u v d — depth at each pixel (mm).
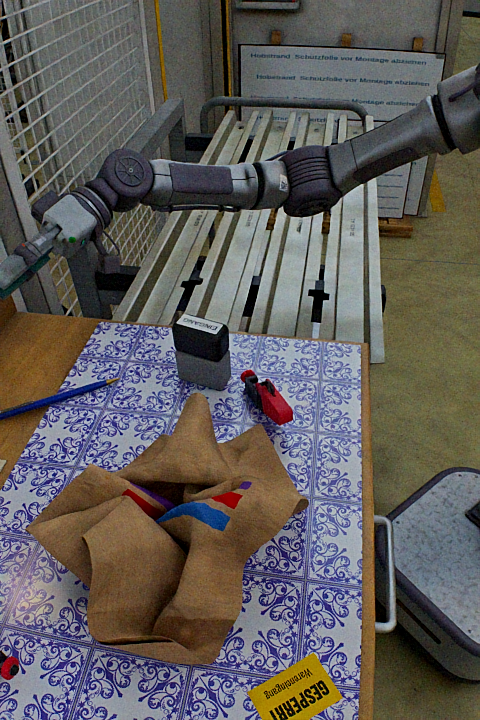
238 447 558
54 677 397
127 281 1000
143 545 412
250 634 424
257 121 2862
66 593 449
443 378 2112
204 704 384
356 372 645
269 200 843
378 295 911
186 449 462
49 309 1093
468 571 1258
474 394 2045
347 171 824
